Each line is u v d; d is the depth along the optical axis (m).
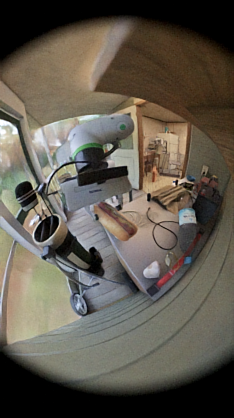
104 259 1.063
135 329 0.076
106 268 0.964
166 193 0.597
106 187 0.245
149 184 2.553
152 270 0.237
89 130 0.197
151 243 0.365
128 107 1.134
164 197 0.586
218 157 0.561
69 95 0.594
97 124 0.194
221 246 0.135
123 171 0.209
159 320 0.075
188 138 0.766
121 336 0.063
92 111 1.503
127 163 2.090
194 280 0.134
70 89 0.471
